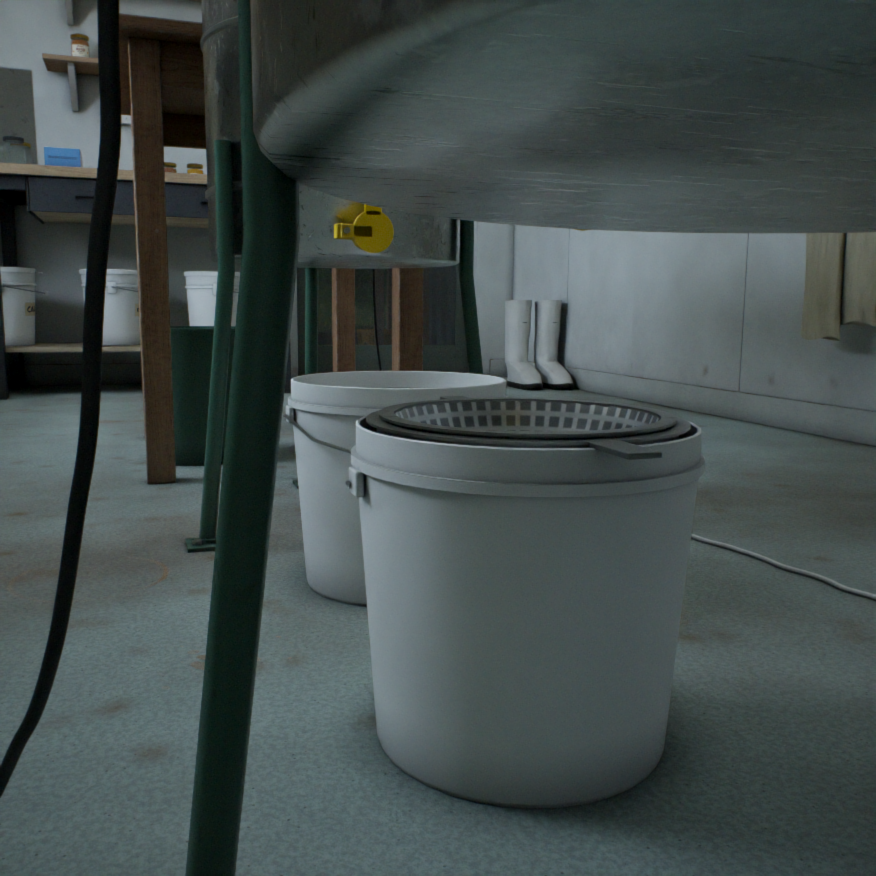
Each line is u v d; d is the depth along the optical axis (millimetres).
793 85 193
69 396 3318
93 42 3635
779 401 2588
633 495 577
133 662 858
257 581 393
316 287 1609
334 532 1019
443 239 1306
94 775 652
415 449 588
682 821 600
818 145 263
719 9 144
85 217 3379
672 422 638
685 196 384
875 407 2259
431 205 425
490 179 337
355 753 687
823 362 2424
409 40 166
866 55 170
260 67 235
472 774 615
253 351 371
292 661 863
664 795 632
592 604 584
